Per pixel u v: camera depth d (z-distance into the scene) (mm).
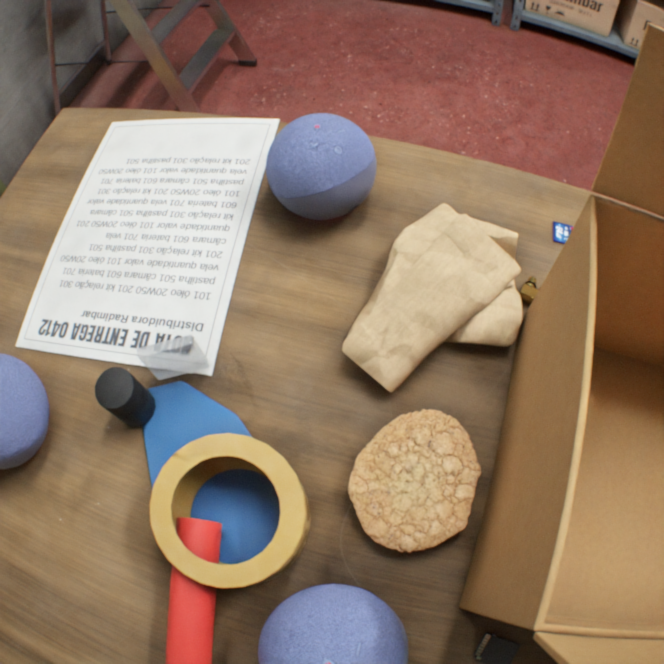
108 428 426
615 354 427
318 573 375
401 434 392
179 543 338
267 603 367
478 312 421
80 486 406
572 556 363
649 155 246
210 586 341
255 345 451
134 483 407
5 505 399
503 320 418
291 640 285
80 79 1870
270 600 367
